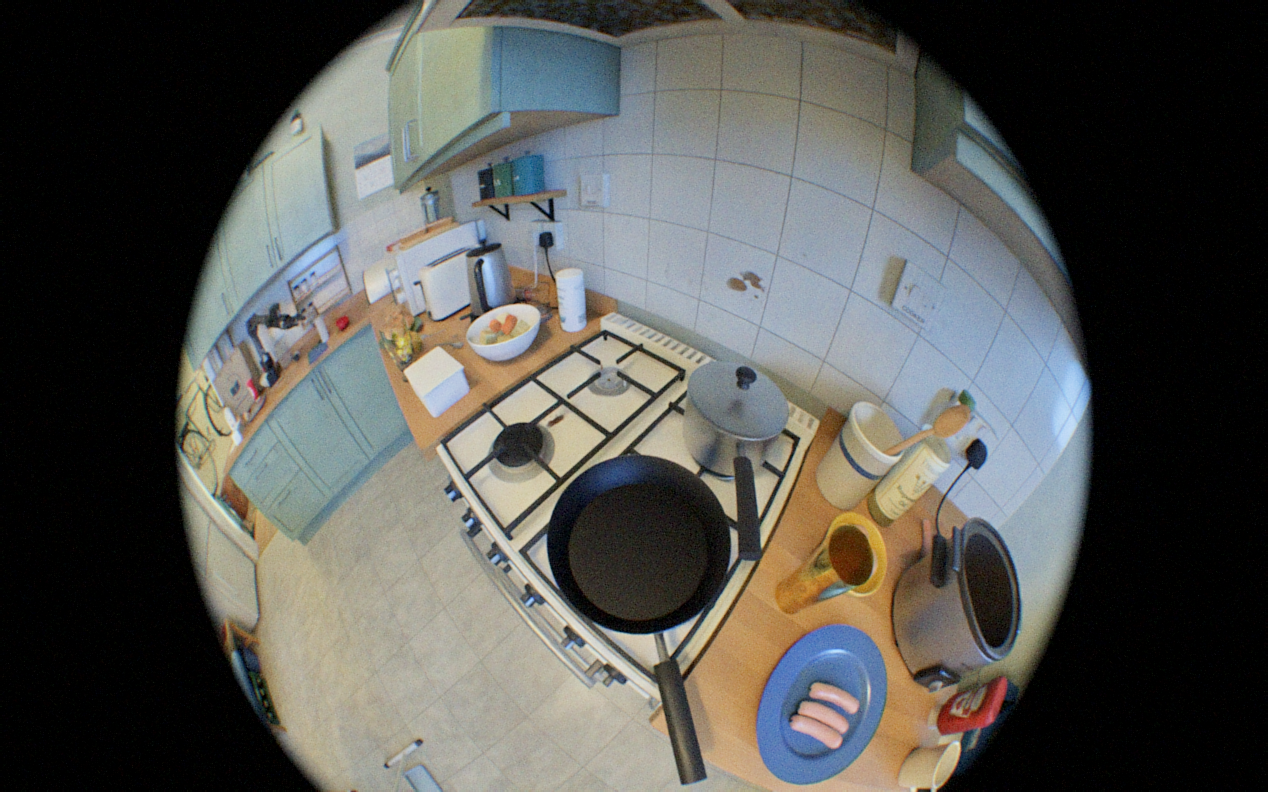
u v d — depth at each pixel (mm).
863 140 202
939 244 209
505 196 678
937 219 188
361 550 1121
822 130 238
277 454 709
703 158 406
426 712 682
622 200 577
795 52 148
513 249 961
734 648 313
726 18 128
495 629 1024
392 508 1332
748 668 292
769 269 470
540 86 275
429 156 432
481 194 720
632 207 574
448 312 849
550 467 515
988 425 244
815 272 411
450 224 835
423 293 787
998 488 245
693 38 213
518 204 796
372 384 1214
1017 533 194
